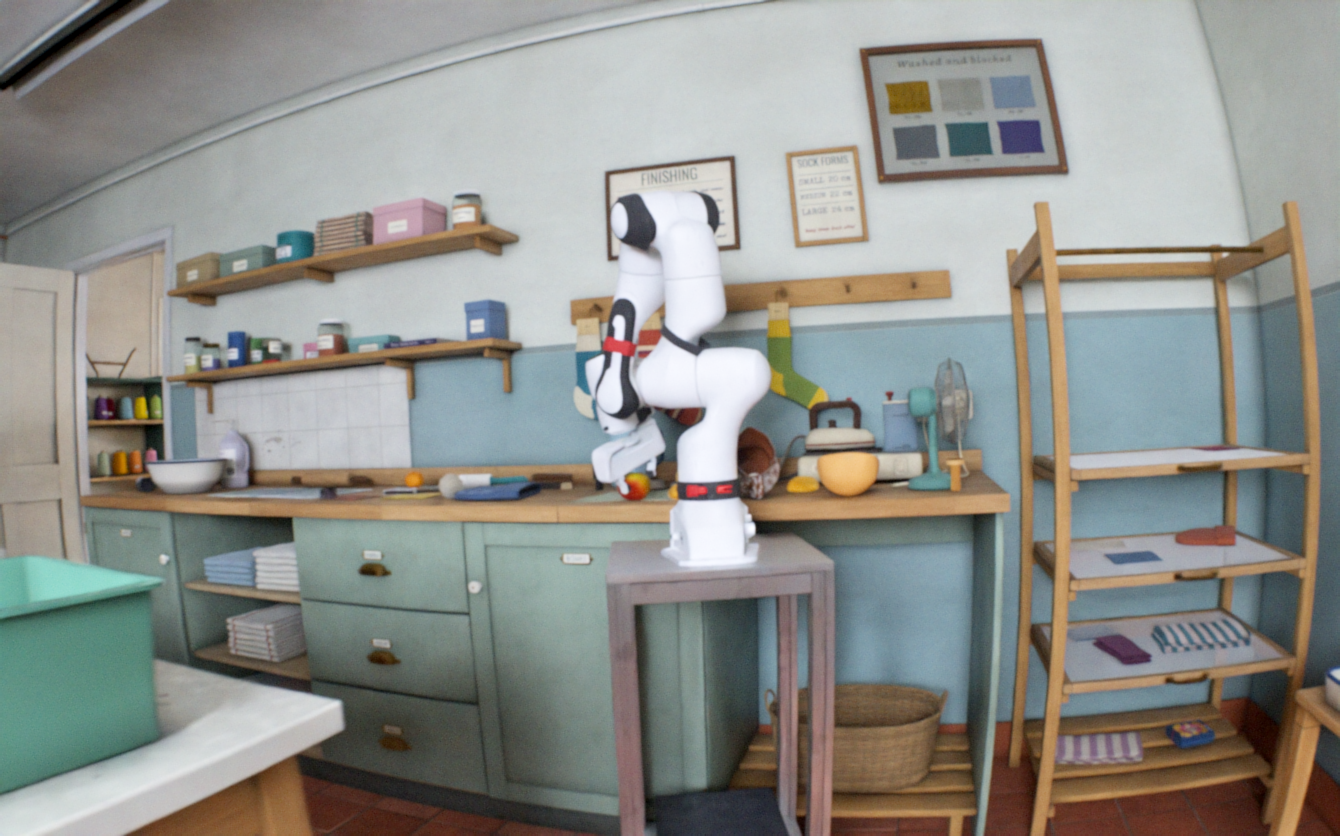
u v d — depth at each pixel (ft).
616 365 5.568
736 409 4.948
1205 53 6.287
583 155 8.456
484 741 6.466
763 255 7.870
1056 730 5.085
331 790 7.111
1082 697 6.862
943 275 7.263
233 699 2.389
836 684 7.667
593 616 6.164
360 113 9.413
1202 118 6.361
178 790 1.732
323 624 6.990
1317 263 4.861
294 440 9.690
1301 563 4.441
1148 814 5.239
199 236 10.358
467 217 8.377
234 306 10.090
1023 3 6.930
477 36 8.768
